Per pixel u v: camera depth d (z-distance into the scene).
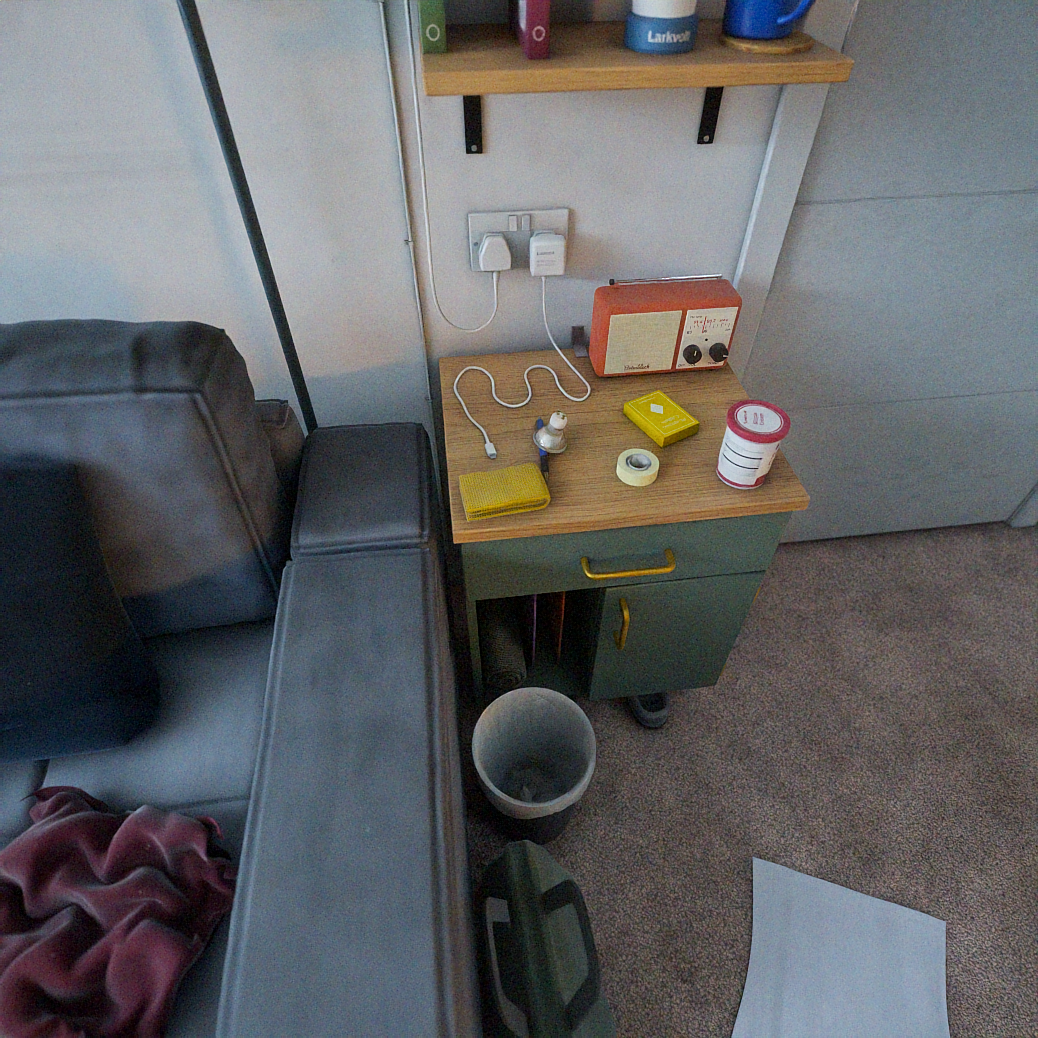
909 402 1.323
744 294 1.070
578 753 1.084
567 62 0.655
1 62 0.745
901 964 1.023
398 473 0.915
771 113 0.891
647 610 1.024
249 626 0.936
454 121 0.848
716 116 0.880
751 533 0.915
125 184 0.851
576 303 1.062
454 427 0.956
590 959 0.702
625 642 1.086
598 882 1.109
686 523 0.880
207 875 0.691
